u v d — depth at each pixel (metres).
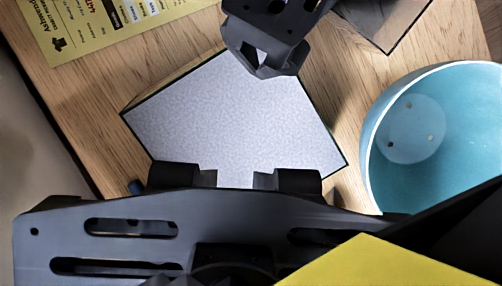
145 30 0.478
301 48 0.269
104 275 0.158
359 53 0.505
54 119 0.533
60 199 0.171
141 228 0.169
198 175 0.205
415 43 0.507
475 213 0.087
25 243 0.154
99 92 0.494
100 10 0.470
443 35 0.507
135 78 0.493
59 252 0.155
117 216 0.153
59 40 0.474
